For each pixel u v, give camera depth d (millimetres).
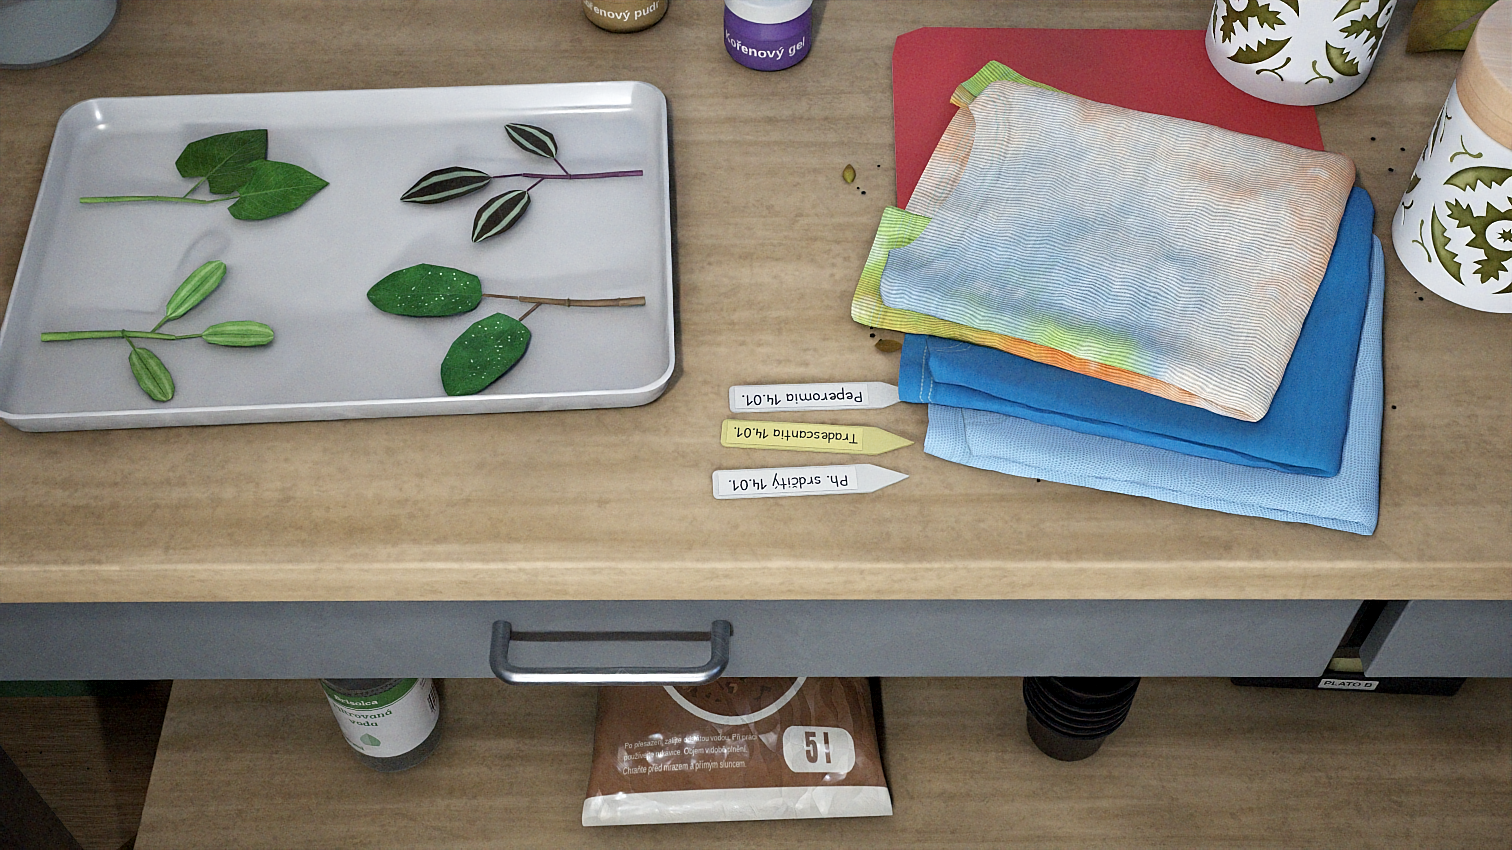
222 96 994
